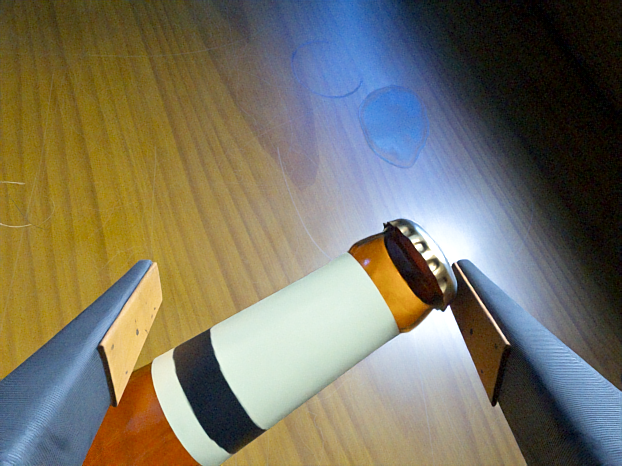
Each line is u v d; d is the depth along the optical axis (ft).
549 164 1.190
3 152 0.897
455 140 1.157
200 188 0.953
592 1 1.307
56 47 1.024
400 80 1.204
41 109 0.953
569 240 1.099
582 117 1.293
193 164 0.973
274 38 1.173
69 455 0.249
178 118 1.013
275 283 0.901
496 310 0.317
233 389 0.322
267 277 0.903
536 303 1.007
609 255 1.105
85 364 0.271
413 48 1.266
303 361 0.331
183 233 0.905
